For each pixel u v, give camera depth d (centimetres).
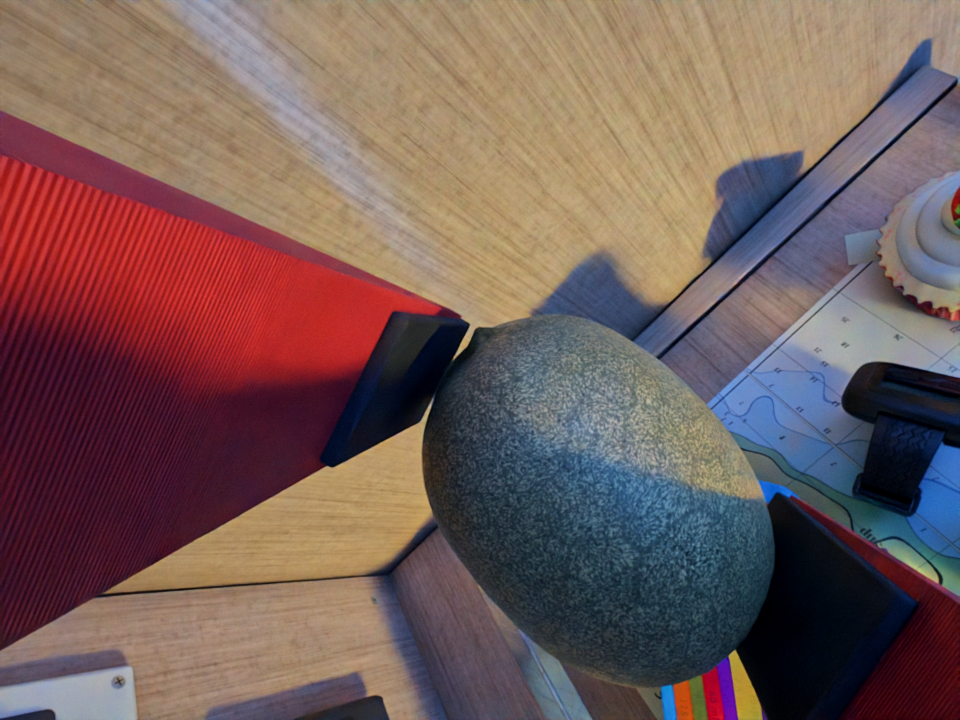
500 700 35.8
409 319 5.8
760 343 31.5
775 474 29.4
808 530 6.6
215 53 14.6
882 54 28.1
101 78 13.8
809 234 31.4
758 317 31.9
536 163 22.3
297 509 31.8
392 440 31.5
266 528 31.6
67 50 13.1
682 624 5.5
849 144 31.2
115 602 28.5
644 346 35.7
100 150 14.9
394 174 19.6
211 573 32.1
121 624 27.9
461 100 18.9
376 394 6.0
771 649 6.0
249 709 29.2
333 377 5.2
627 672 5.9
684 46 21.8
